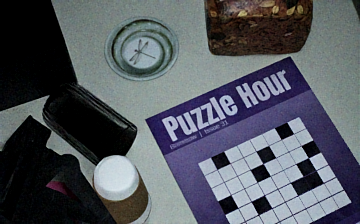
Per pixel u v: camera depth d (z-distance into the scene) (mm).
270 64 820
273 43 786
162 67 805
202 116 783
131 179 641
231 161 758
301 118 781
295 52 827
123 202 651
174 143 769
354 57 823
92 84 810
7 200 507
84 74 816
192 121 781
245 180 748
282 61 815
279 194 740
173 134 774
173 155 762
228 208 734
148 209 717
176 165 757
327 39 835
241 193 741
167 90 805
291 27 753
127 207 663
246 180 748
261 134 772
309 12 744
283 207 733
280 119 781
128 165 649
